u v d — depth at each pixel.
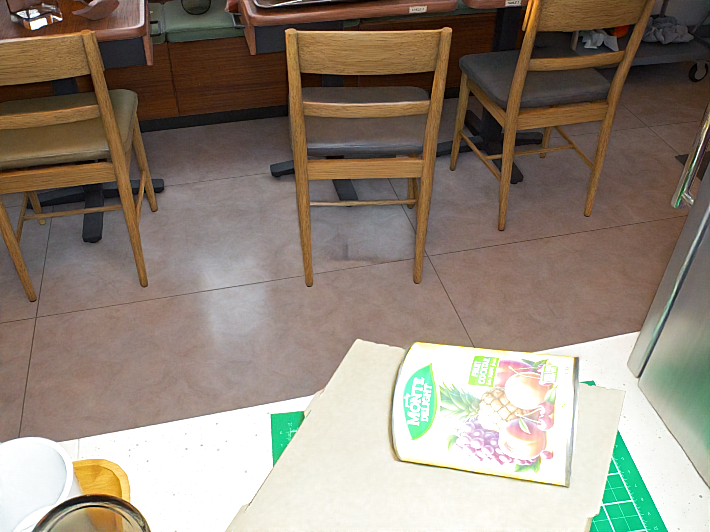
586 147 2.688
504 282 2.066
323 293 2.019
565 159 2.616
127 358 1.813
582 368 0.635
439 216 2.320
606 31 3.232
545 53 2.276
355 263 2.126
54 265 2.100
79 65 1.571
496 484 0.411
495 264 2.131
